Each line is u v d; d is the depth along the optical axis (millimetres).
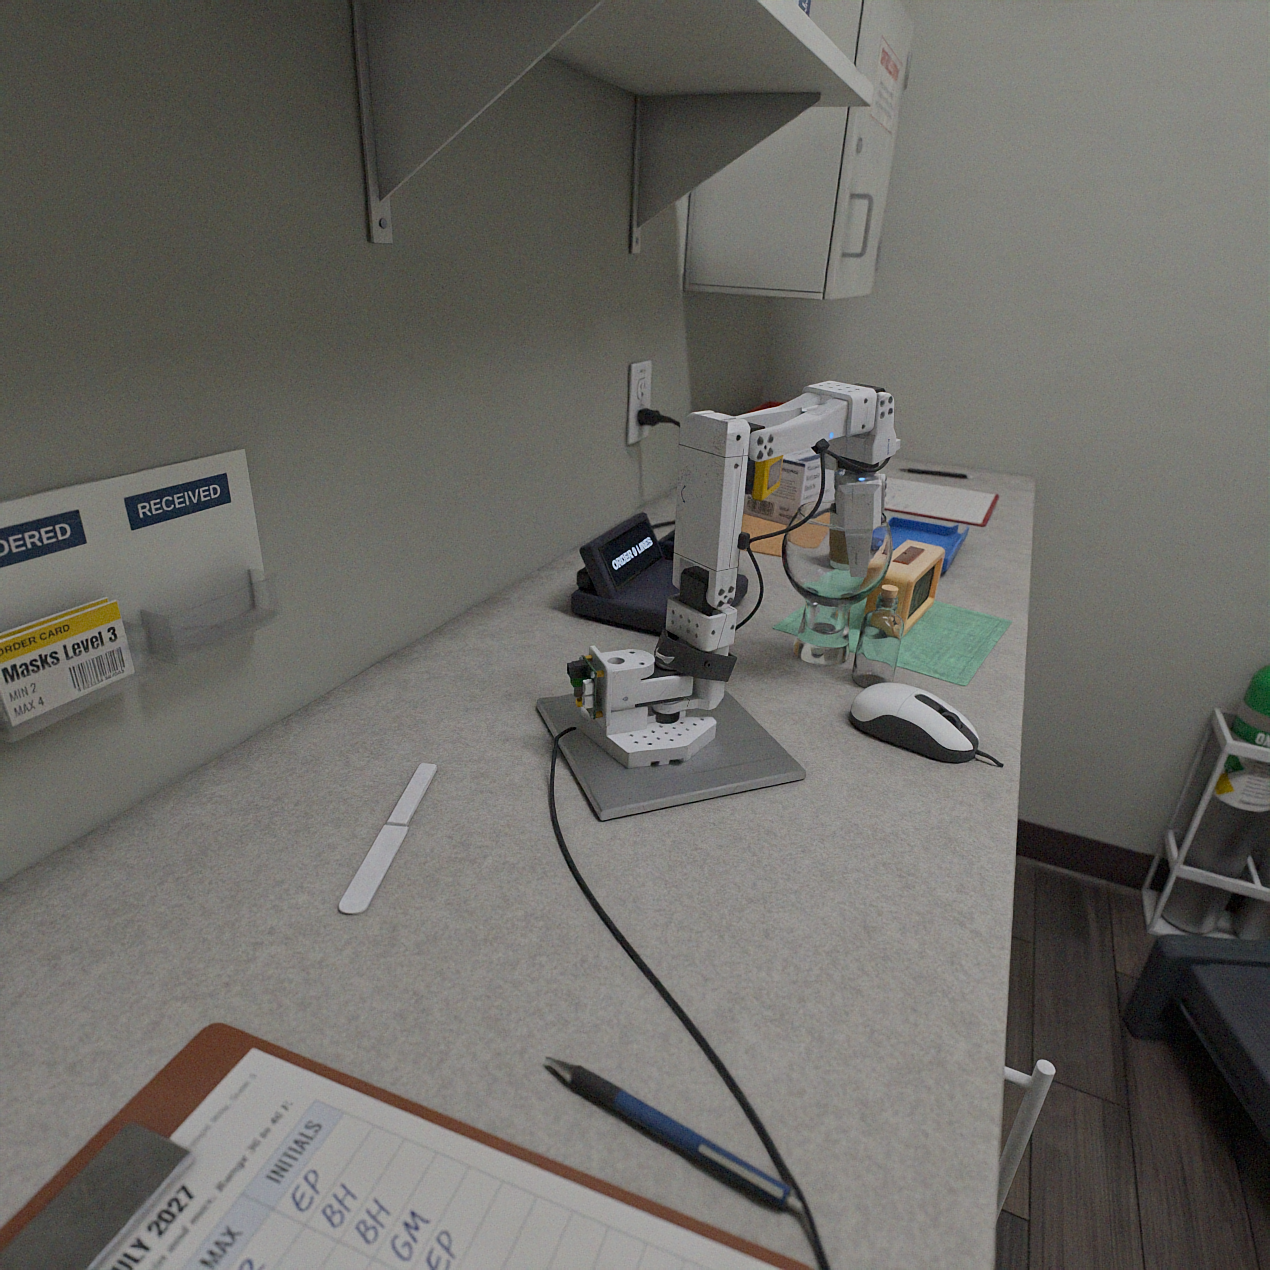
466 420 857
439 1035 432
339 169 638
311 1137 376
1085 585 1708
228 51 536
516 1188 360
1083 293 1522
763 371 1801
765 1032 443
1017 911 1818
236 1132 377
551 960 481
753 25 688
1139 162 1419
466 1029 436
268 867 540
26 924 487
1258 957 1435
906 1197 368
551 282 948
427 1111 391
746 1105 401
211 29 523
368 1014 442
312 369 657
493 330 866
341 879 533
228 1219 343
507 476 952
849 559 748
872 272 1452
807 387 674
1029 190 1497
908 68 1332
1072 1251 1193
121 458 530
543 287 935
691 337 1375
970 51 1457
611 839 582
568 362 1023
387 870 543
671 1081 414
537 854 564
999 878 564
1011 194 1511
